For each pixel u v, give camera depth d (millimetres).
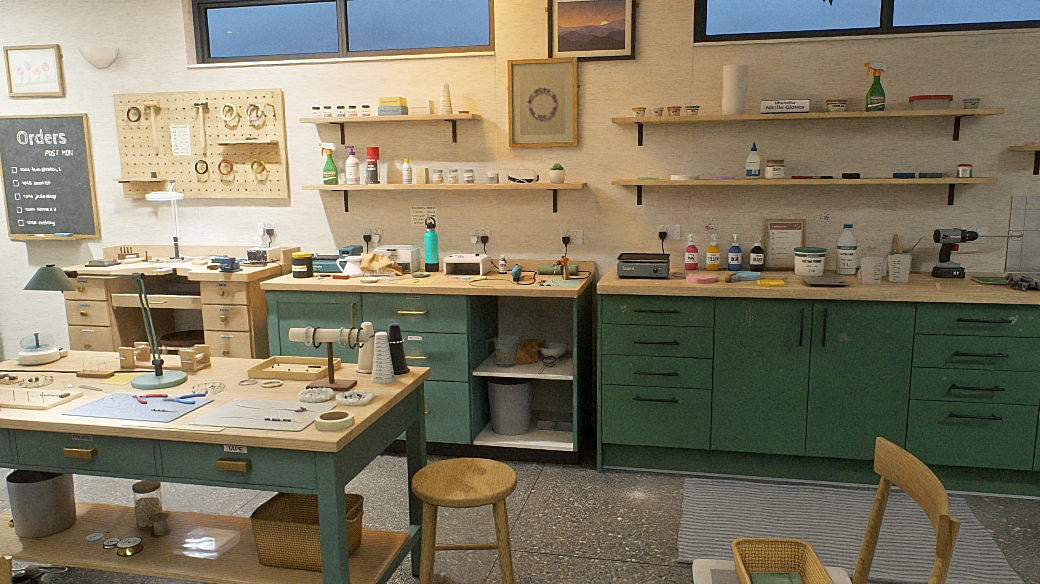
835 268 3921
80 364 2881
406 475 3765
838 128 3805
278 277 4126
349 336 2491
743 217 3974
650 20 3904
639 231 4100
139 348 2884
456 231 4316
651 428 3672
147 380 2581
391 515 3346
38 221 4879
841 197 3857
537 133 4109
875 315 3367
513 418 3947
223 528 2768
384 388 2529
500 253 4284
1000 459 3360
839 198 3859
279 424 2186
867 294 3321
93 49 4481
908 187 3783
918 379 3375
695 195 4006
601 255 4165
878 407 3432
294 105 4392
